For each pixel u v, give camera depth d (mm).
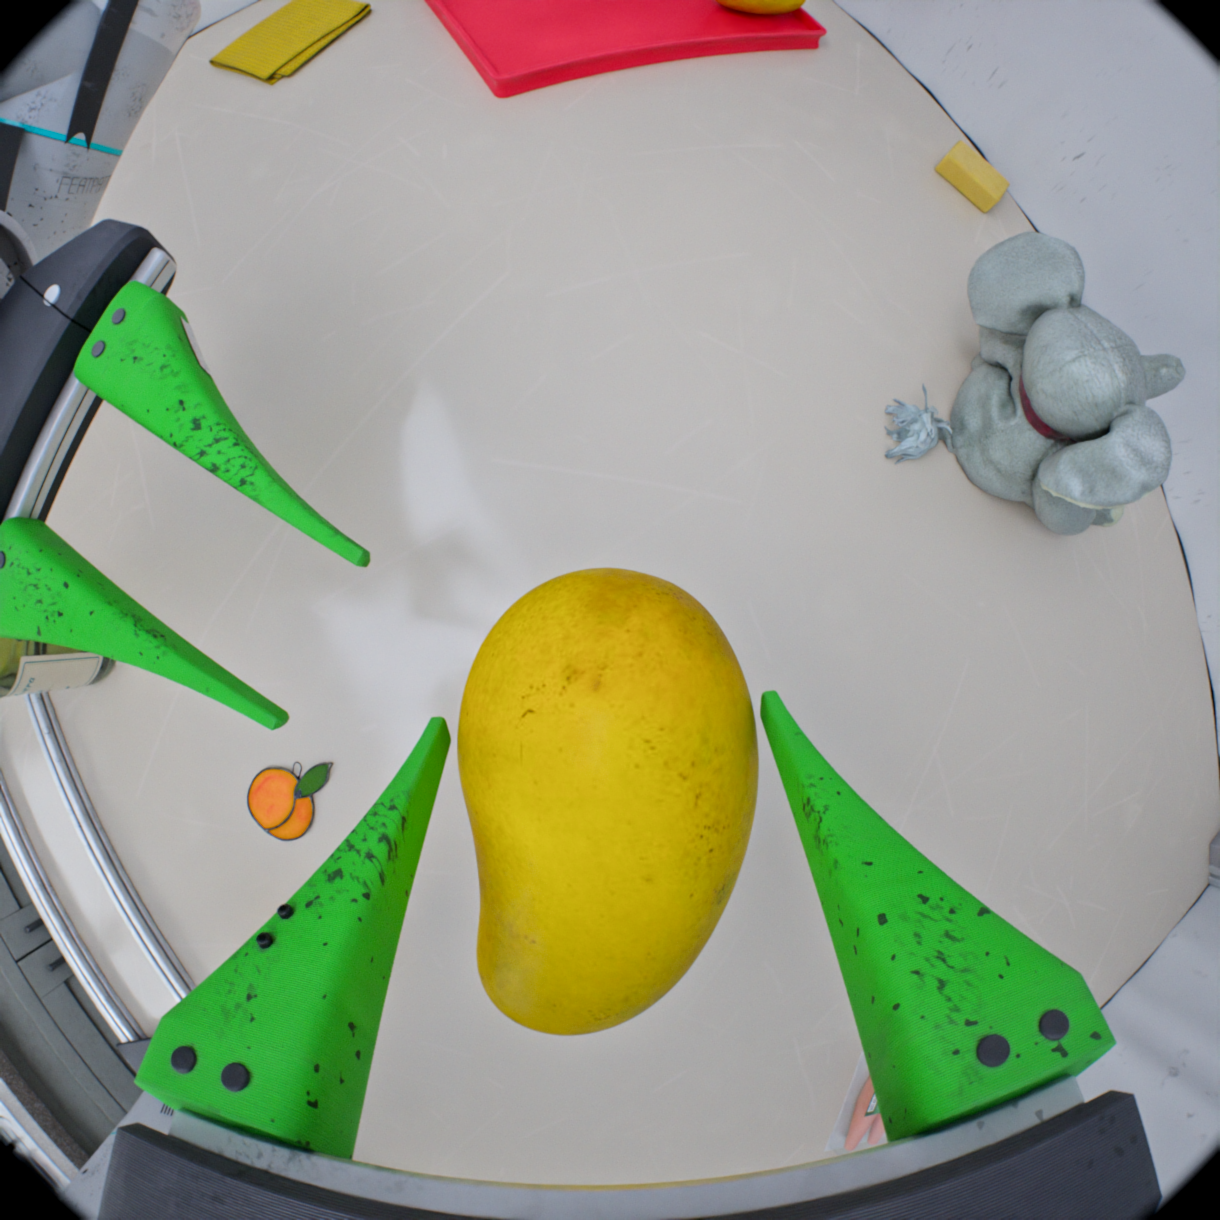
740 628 419
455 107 409
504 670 121
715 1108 409
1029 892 440
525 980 114
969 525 438
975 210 454
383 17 404
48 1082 381
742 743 120
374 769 394
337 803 391
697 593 416
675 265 422
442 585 402
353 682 394
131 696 375
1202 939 412
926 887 71
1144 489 253
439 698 400
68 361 97
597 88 421
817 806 93
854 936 71
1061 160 370
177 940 371
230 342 389
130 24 101
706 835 112
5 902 512
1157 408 431
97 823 362
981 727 436
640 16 414
